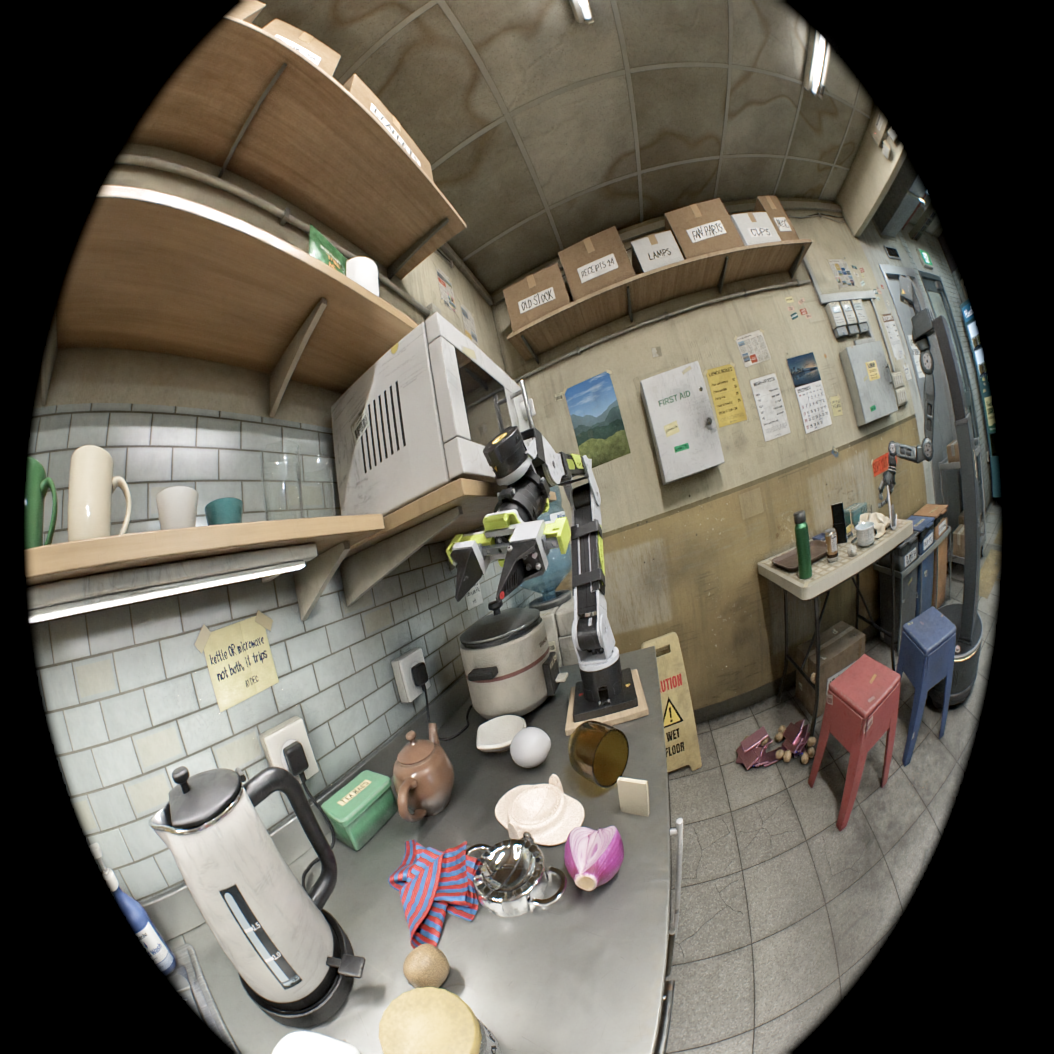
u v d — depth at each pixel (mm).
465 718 778
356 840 354
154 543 133
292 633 458
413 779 420
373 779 457
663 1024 93
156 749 154
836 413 1086
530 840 323
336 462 585
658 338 1561
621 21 363
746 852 658
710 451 1365
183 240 133
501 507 434
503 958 185
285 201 471
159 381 229
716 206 1061
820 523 1195
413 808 418
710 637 1526
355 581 572
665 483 1491
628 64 556
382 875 306
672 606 1617
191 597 282
